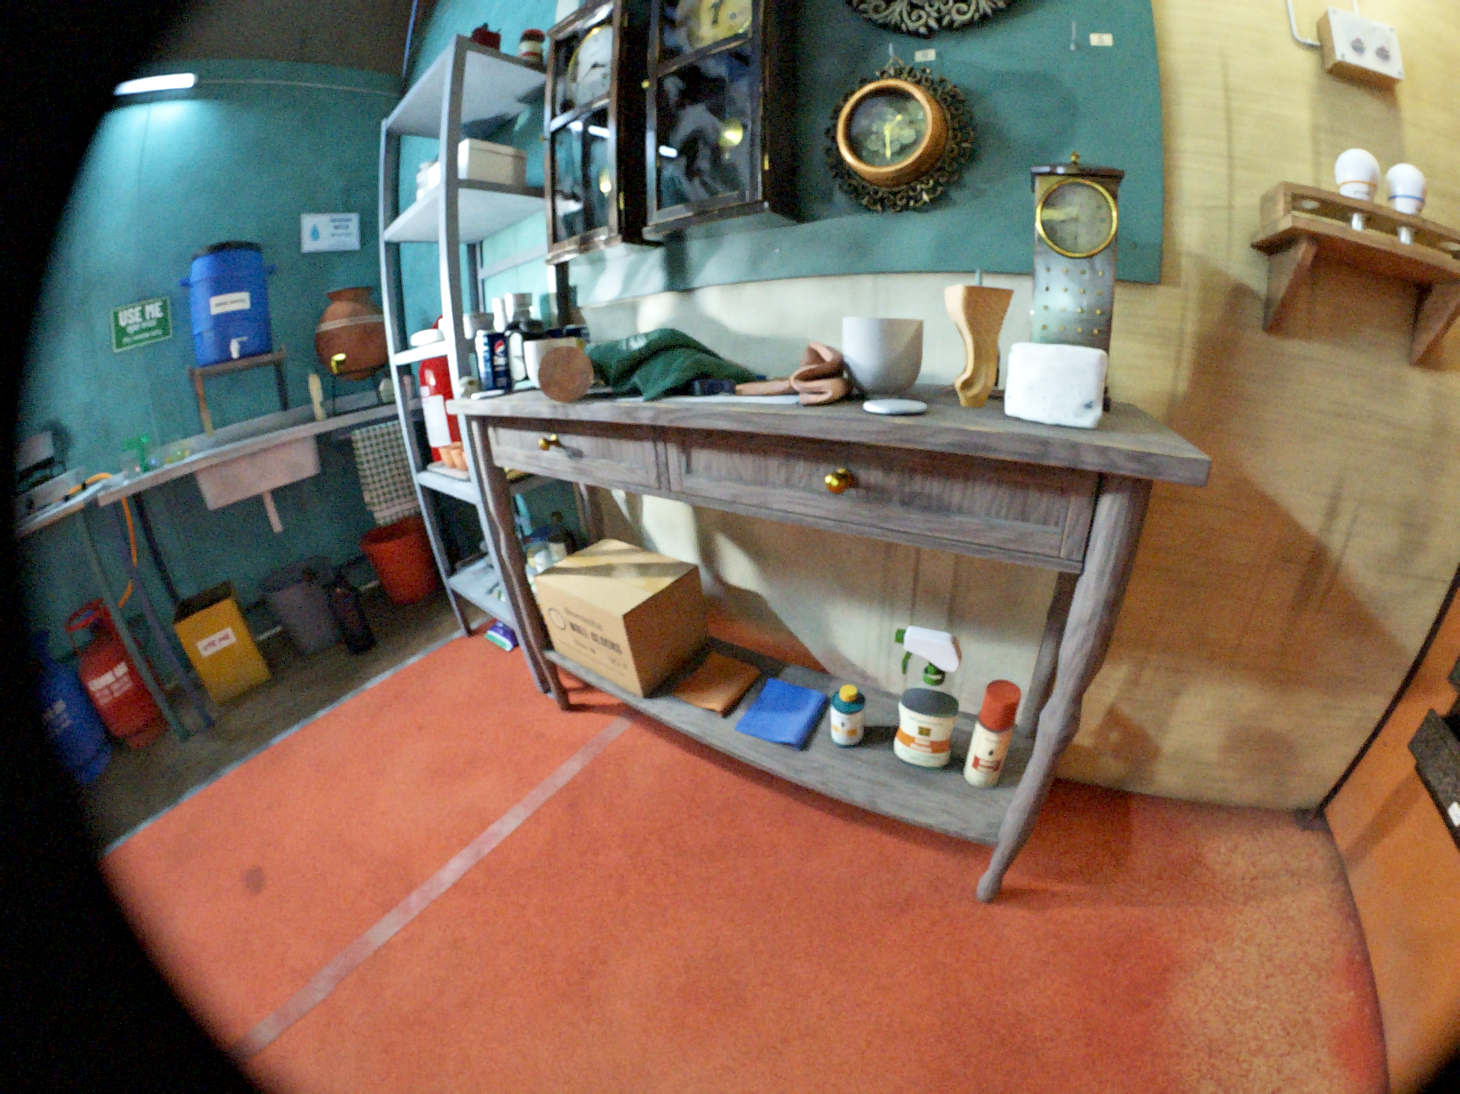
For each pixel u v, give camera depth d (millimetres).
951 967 512
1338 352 436
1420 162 275
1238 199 438
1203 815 690
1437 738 336
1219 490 573
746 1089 339
